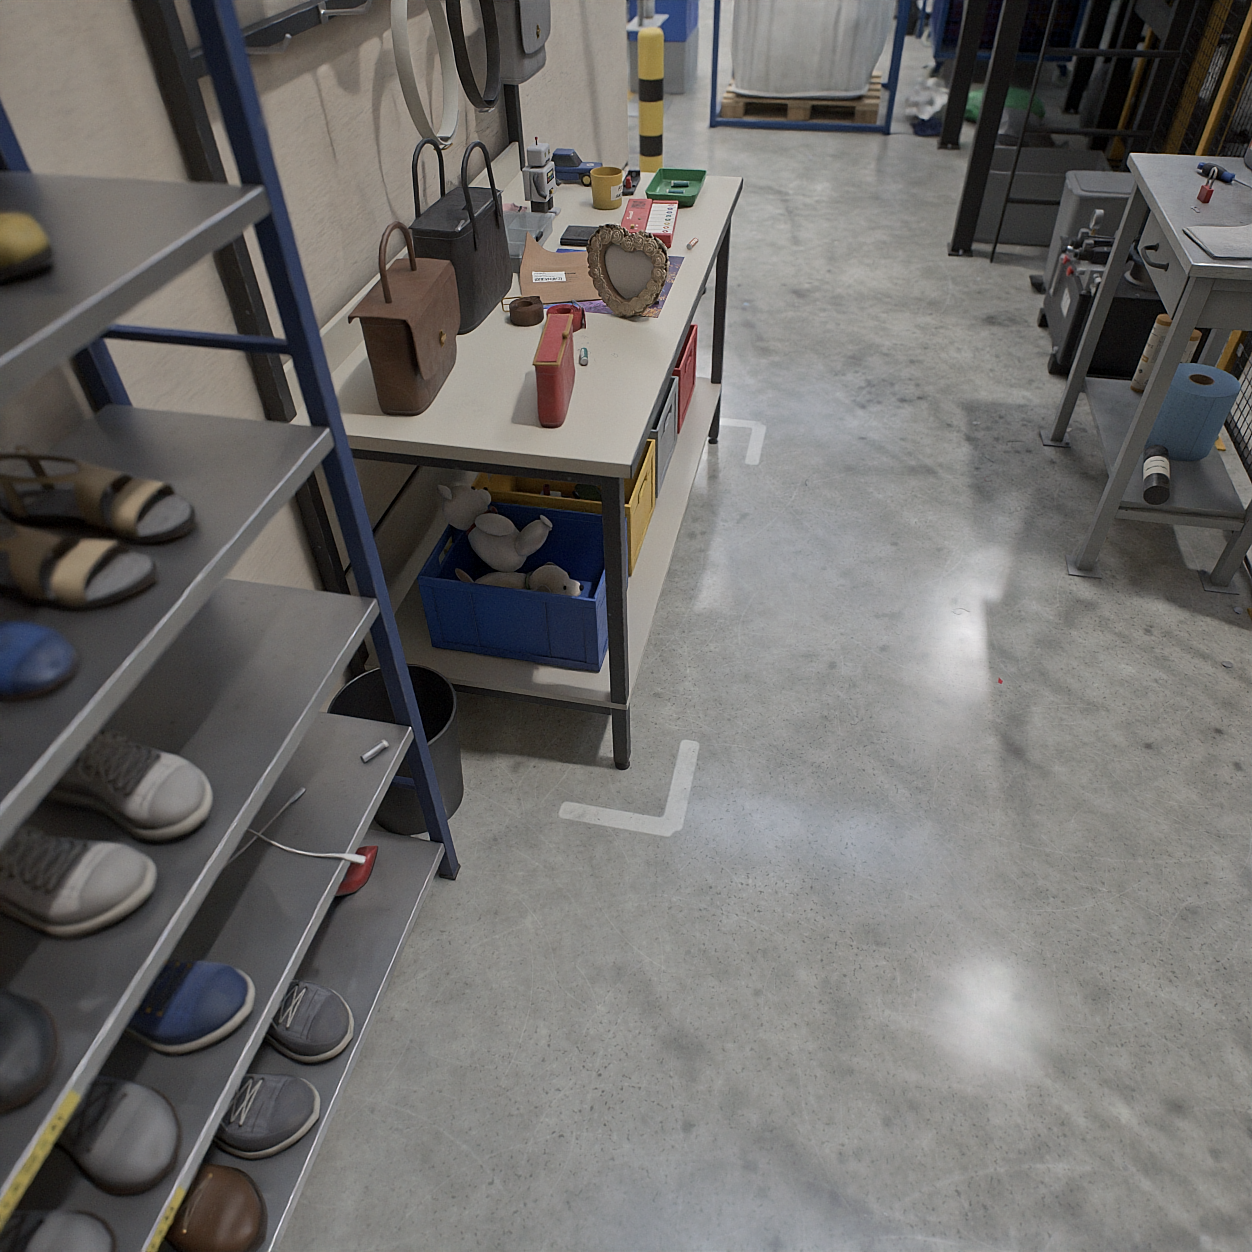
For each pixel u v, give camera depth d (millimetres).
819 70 5648
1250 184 2385
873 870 1954
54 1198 1089
